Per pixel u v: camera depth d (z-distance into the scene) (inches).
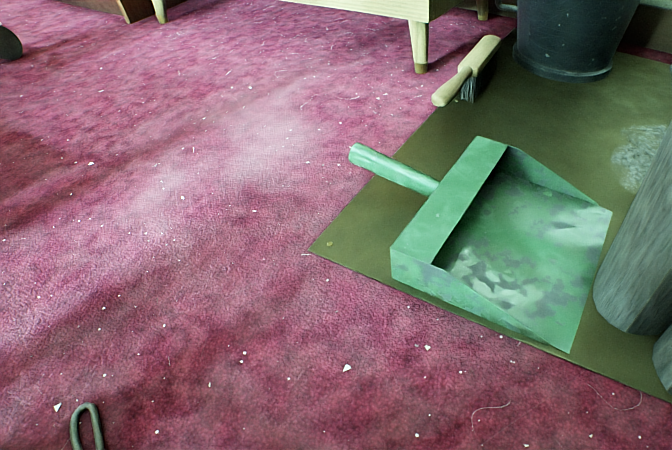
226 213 21.20
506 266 18.60
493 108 27.70
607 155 24.41
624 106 28.36
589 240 19.67
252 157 24.35
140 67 33.44
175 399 14.68
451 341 16.45
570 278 18.16
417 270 17.02
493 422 14.33
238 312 17.26
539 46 29.67
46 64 34.37
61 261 19.05
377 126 26.33
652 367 15.49
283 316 17.16
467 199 18.78
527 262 18.75
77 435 13.54
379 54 33.59
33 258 19.18
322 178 22.96
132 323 16.80
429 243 17.06
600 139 25.52
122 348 16.01
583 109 27.89
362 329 16.80
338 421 14.34
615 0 25.49
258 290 18.02
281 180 22.89
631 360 15.71
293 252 19.45
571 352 15.99
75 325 16.68
